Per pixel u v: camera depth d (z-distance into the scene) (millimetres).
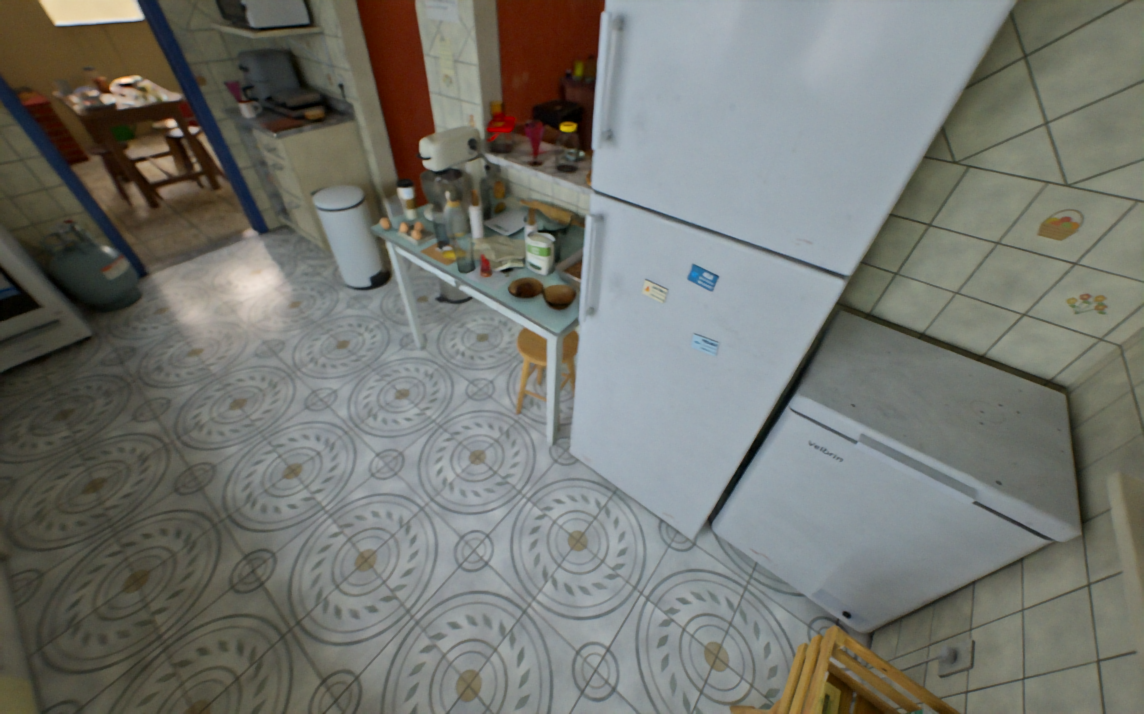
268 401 2181
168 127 3952
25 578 1557
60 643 1414
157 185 3717
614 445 1651
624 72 877
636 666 1392
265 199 3363
